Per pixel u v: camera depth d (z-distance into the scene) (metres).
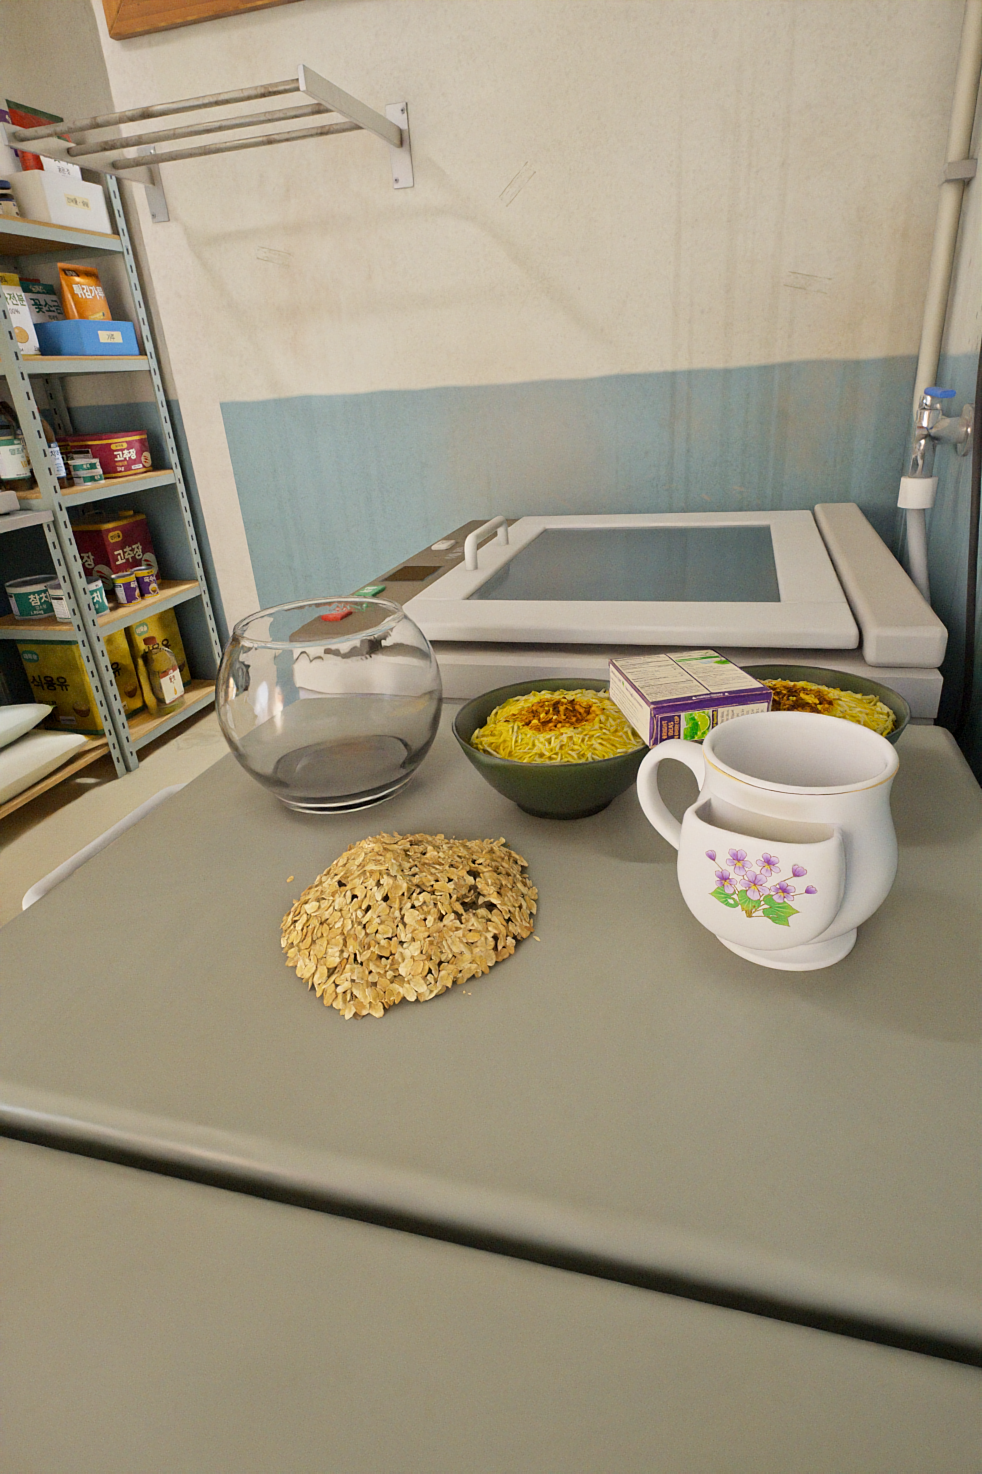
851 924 0.347
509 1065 0.329
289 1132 0.307
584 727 0.489
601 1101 0.310
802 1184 0.274
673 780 0.542
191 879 0.471
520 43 1.062
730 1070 0.320
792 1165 0.281
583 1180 0.281
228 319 1.319
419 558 1.042
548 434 1.260
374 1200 0.287
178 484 2.817
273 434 1.382
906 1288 0.243
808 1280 0.249
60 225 2.285
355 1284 0.254
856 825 0.331
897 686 0.641
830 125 1.012
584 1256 0.267
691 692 0.454
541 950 0.393
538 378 1.230
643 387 1.196
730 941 0.361
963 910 0.399
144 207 1.280
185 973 0.395
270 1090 0.326
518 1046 0.338
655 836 0.480
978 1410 0.213
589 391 1.218
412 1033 0.349
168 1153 0.310
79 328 2.383
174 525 2.981
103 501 3.019
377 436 1.335
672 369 1.176
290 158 1.193
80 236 2.353
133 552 2.820
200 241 1.279
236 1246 0.267
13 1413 0.227
